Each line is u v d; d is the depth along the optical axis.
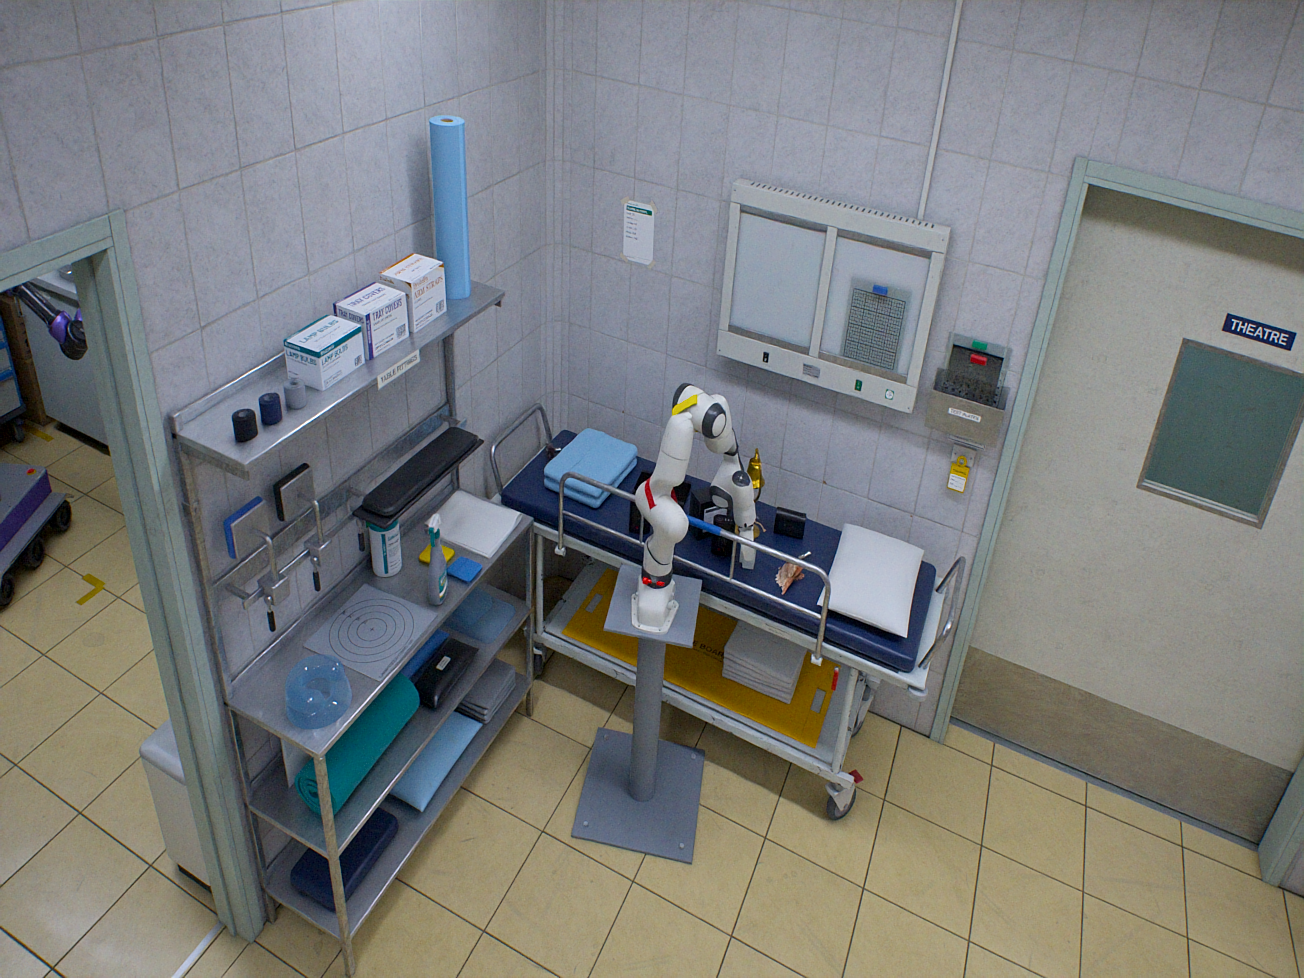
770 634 3.913
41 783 3.506
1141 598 3.600
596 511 3.734
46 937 3.030
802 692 3.848
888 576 3.374
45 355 5.107
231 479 2.572
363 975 3.053
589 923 3.267
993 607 3.901
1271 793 3.646
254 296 2.503
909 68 3.112
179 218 2.220
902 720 4.133
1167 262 3.120
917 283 3.297
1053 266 3.131
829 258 3.393
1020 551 3.753
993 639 3.958
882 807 3.781
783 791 3.792
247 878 3.002
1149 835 3.771
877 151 3.261
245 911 3.028
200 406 2.395
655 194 3.703
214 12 2.175
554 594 4.637
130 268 2.108
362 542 2.960
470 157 3.307
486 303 3.113
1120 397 3.356
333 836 2.757
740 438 3.956
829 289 3.450
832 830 3.665
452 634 3.575
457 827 3.529
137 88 2.029
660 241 3.771
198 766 2.773
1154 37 2.759
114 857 3.292
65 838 3.328
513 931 3.220
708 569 3.395
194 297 2.318
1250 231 2.969
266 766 2.981
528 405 4.143
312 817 2.885
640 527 3.459
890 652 3.232
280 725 2.665
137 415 2.224
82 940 3.036
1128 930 3.414
